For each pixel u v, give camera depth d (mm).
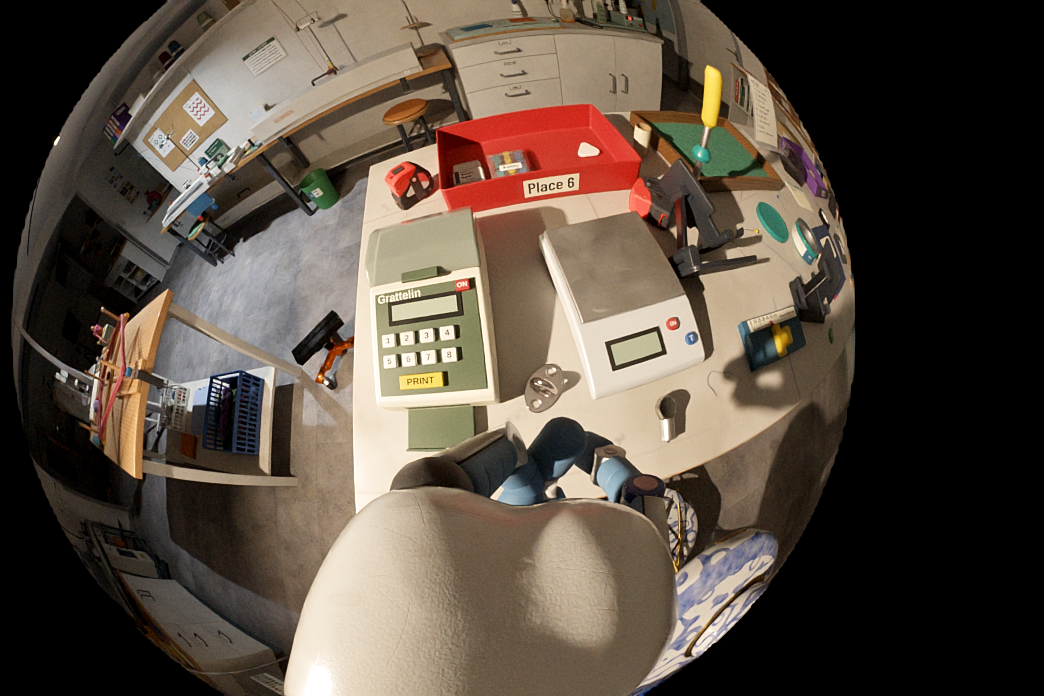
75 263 2305
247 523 1260
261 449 1216
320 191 1960
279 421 1465
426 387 278
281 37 1125
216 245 2731
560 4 978
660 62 885
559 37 949
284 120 1336
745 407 189
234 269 2302
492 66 1176
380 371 299
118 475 2040
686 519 541
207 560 1211
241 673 389
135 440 554
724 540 169
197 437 1407
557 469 103
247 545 1199
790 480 425
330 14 1060
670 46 1254
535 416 276
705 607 100
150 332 733
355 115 1876
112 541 1082
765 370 188
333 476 1242
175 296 2718
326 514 1171
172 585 956
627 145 314
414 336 292
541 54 1081
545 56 1082
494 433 94
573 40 948
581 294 272
